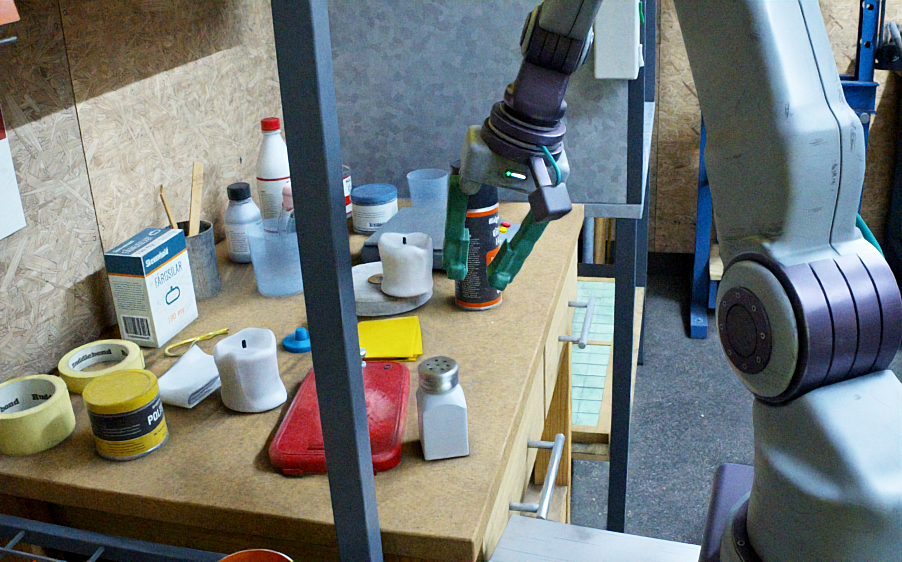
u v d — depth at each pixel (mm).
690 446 2447
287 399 1020
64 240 1122
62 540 862
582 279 2797
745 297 436
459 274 796
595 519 2179
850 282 421
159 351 1147
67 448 937
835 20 3041
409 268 1183
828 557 405
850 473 393
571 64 685
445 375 862
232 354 966
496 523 918
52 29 1070
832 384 426
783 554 423
